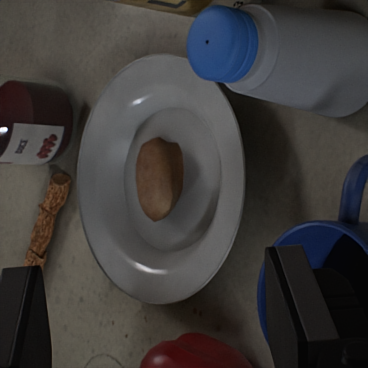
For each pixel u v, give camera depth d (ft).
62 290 2.441
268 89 1.603
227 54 1.520
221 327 2.021
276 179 1.914
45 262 2.498
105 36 2.327
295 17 1.608
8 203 2.631
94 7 2.361
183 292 2.006
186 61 2.009
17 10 2.611
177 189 2.053
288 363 0.510
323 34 1.629
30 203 2.553
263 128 1.942
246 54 1.532
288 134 1.893
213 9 1.547
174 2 1.791
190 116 2.068
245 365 1.853
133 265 2.134
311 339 0.470
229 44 1.517
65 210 2.437
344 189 1.474
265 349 1.929
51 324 2.473
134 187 2.203
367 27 1.721
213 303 2.040
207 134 2.029
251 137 1.966
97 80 2.348
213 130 1.956
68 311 2.421
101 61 2.337
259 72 1.576
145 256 2.134
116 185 2.231
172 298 2.030
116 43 2.295
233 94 2.006
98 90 2.344
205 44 1.552
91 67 2.366
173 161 2.066
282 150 1.904
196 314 2.078
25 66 2.580
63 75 2.452
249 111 1.971
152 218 2.086
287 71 1.586
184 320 2.106
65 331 2.428
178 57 2.027
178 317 2.120
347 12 1.744
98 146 2.230
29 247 2.477
